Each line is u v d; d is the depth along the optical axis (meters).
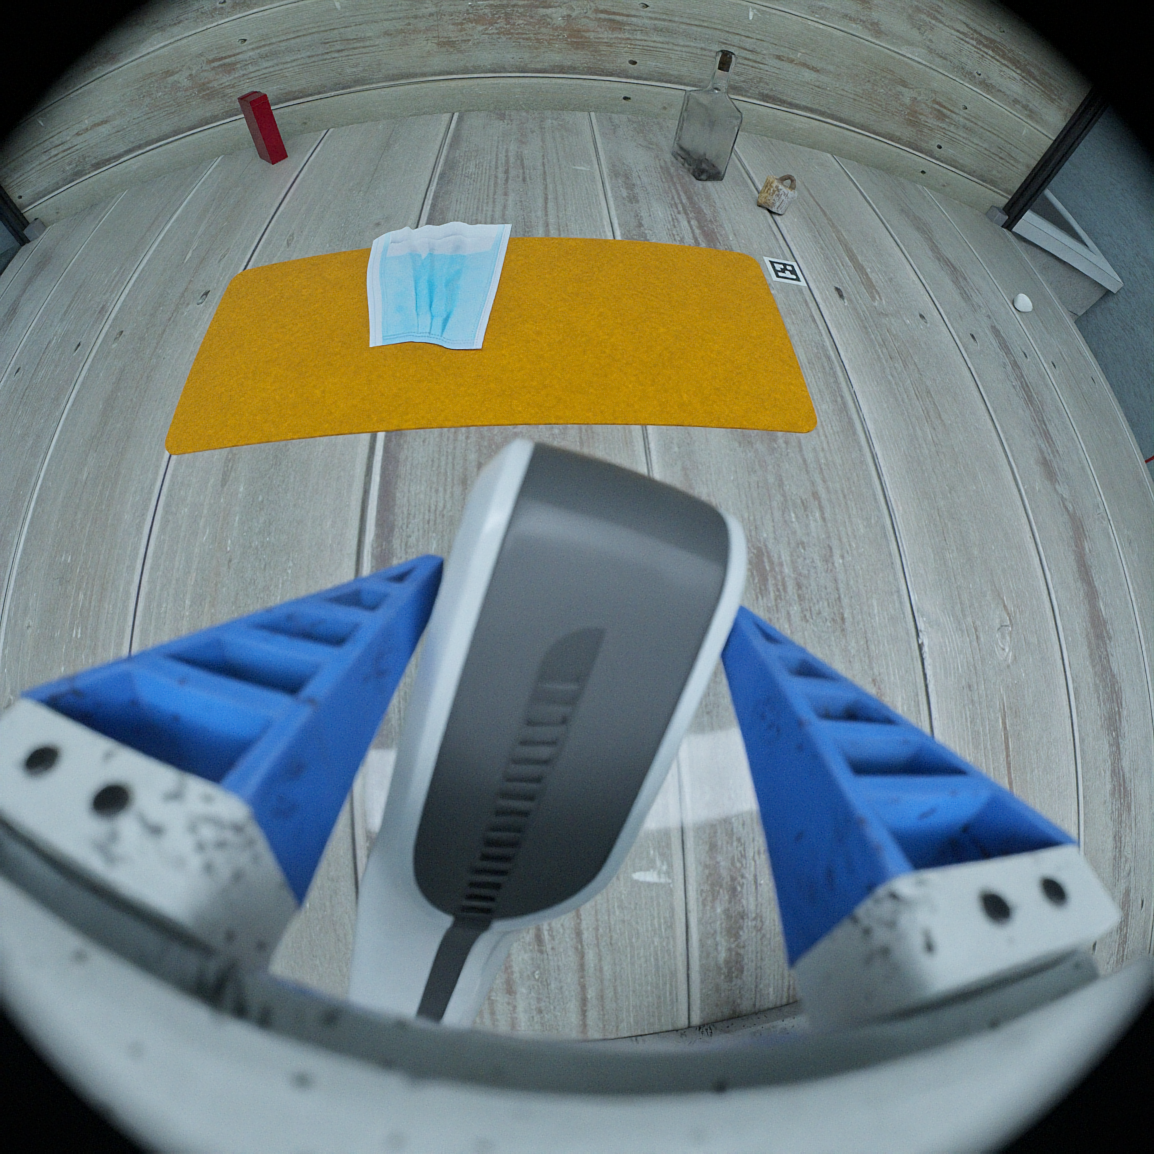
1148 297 0.566
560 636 0.077
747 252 0.423
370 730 0.067
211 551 0.293
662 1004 0.228
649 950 0.240
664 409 0.346
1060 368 0.446
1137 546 0.368
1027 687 0.304
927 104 0.417
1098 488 0.385
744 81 0.453
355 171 0.441
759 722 0.075
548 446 0.083
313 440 0.323
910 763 0.061
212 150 0.456
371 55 0.392
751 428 0.348
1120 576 0.350
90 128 0.327
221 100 0.386
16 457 0.303
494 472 0.077
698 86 0.469
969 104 0.391
